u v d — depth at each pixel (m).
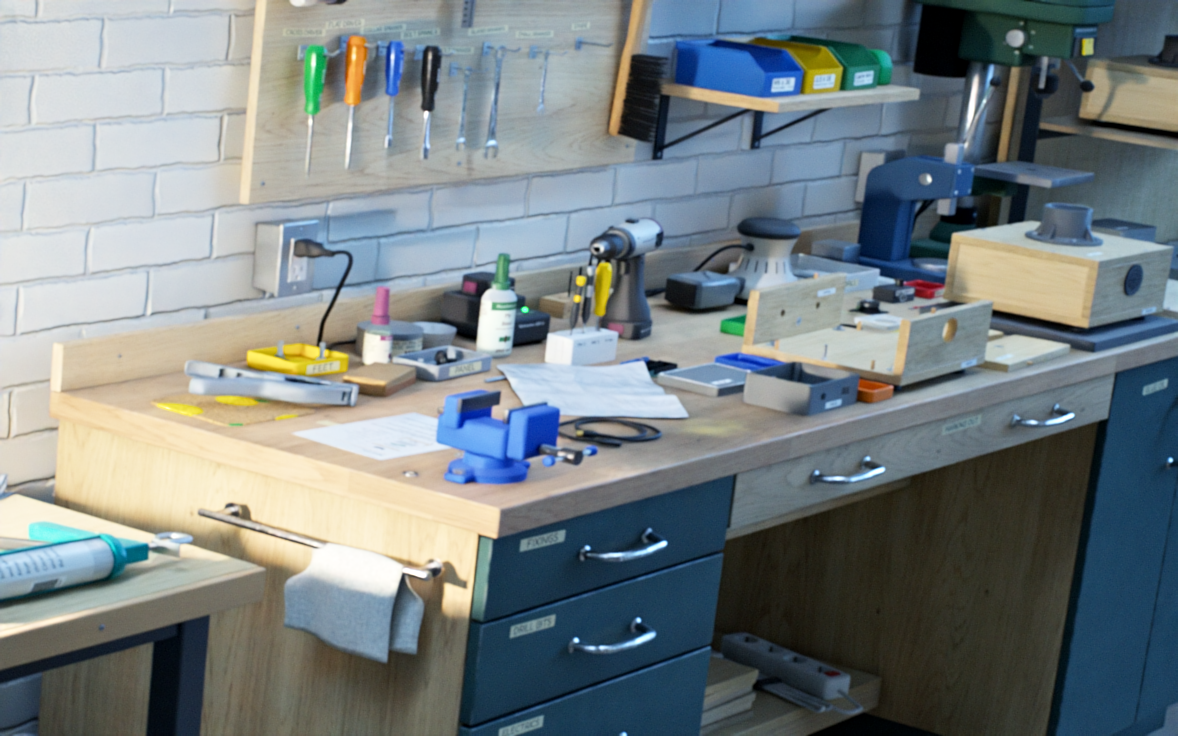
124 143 3.756
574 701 3.600
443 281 4.360
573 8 4.392
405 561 3.449
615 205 4.668
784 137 5.022
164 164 3.824
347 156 4.016
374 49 4.050
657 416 3.838
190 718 3.069
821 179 5.154
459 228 4.359
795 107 4.541
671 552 3.695
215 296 3.966
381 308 3.977
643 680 3.716
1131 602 4.895
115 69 3.711
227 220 3.948
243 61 3.896
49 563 2.852
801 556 5.008
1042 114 5.604
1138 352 4.618
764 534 5.044
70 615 2.818
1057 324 4.636
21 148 3.616
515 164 4.372
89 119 3.696
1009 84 5.513
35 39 3.590
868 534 4.926
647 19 4.552
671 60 4.694
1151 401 4.759
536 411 3.417
